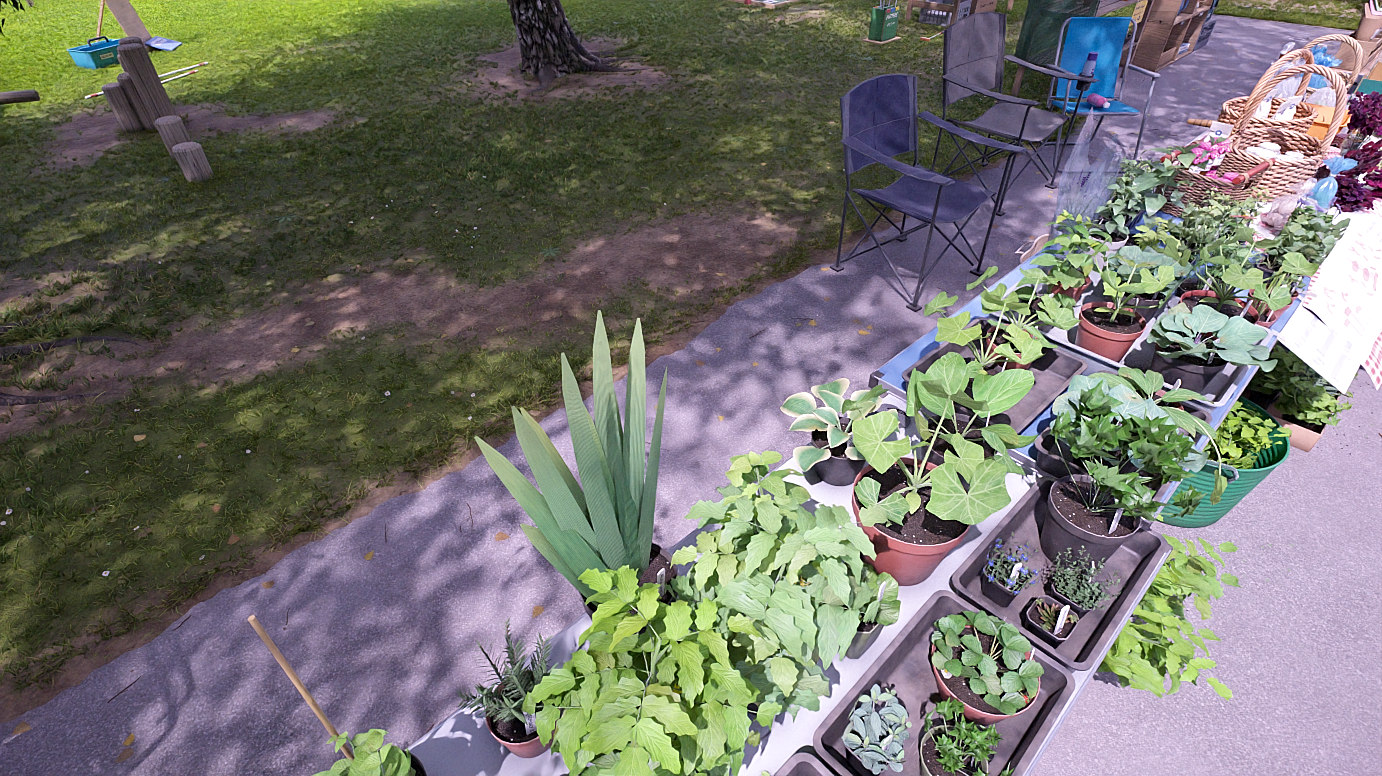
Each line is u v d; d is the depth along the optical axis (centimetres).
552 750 93.3
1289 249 199.3
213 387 291.0
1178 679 165.4
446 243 389.8
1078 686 114.7
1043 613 117.1
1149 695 184.3
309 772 171.6
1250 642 195.8
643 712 75.0
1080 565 129.0
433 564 219.7
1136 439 118.0
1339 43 710.5
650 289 348.6
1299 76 328.1
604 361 82.5
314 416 275.9
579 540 95.5
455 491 243.9
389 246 387.7
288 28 819.4
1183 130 517.6
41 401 284.5
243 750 175.9
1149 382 156.0
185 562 221.4
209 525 233.1
